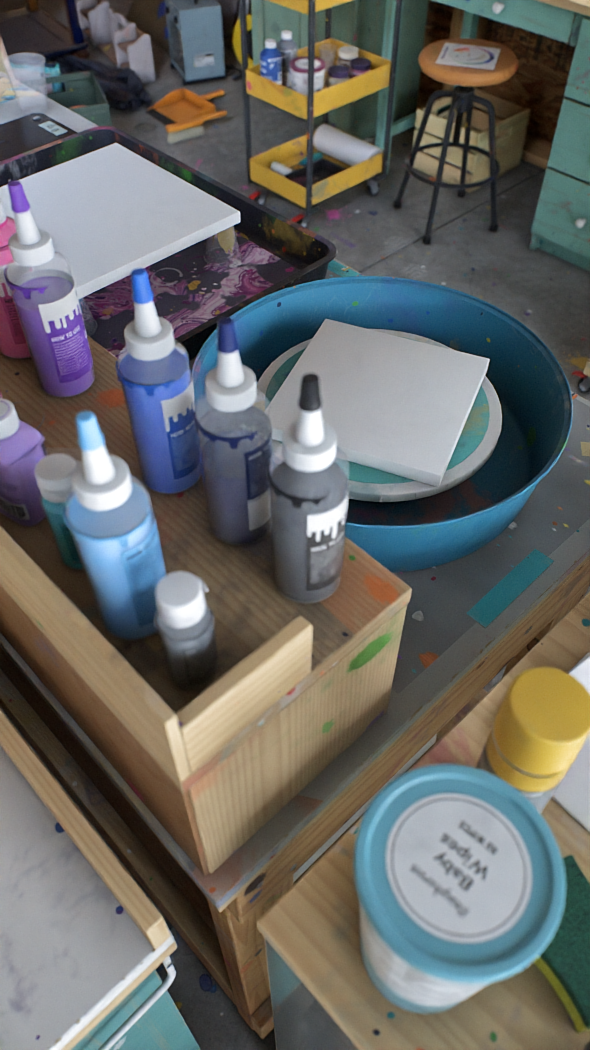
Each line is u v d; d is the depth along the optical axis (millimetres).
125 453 694
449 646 790
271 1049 1303
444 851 427
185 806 541
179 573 491
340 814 766
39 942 601
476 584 839
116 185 1223
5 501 623
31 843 648
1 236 689
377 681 672
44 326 678
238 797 594
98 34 4013
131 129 3465
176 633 500
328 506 516
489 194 3102
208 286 1180
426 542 792
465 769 454
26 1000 577
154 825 677
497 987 538
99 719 619
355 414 868
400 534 773
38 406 733
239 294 1167
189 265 1216
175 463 635
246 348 1003
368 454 830
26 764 639
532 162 3256
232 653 566
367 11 3022
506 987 538
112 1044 668
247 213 1260
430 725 820
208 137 3416
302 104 2578
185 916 1246
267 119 3530
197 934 1229
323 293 1024
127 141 1394
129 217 1162
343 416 866
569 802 612
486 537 842
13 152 1428
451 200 3073
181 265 1216
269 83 2636
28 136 1469
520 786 509
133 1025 744
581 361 2443
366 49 3126
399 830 434
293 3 2389
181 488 659
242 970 967
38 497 627
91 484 471
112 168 1258
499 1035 520
